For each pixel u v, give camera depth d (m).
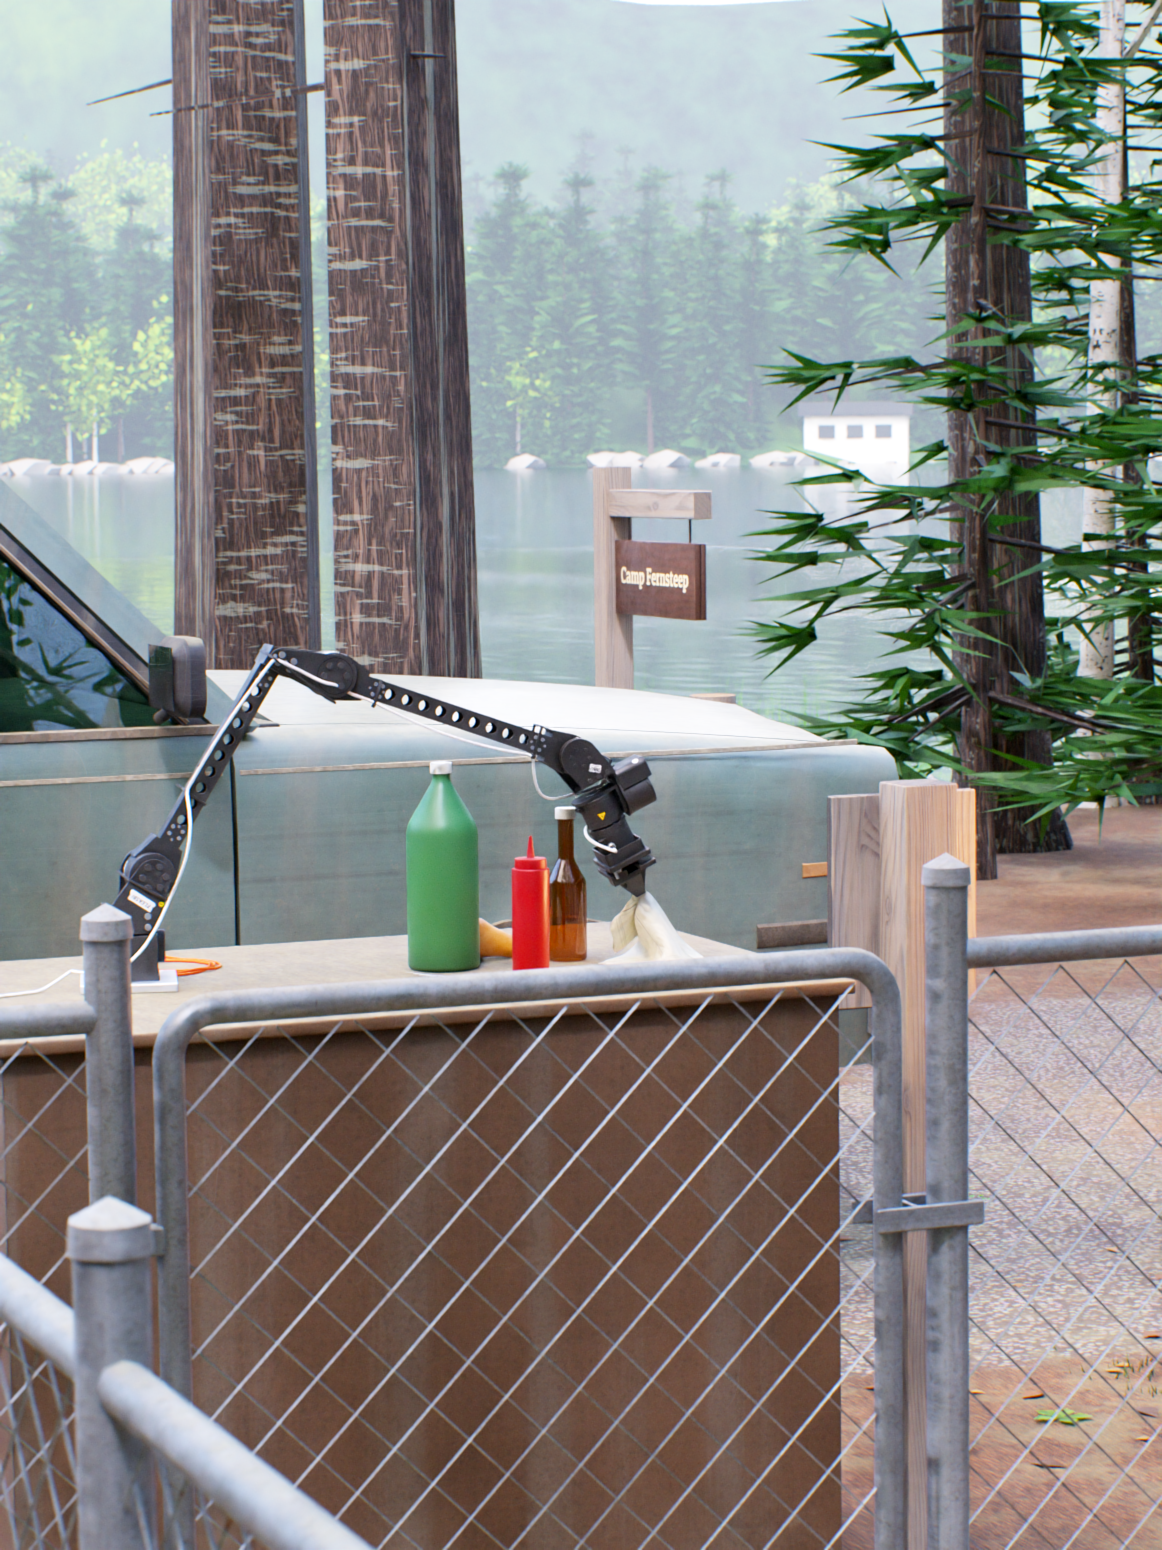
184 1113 3.833
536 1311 5.319
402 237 11.076
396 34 11.026
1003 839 16.540
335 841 7.392
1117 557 15.586
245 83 13.823
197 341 13.959
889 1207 4.156
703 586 10.746
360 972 5.598
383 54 11.048
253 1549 5.181
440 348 11.205
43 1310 2.446
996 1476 6.600
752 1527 5.480
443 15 11.164
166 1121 3.824
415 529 11.148
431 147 11.146
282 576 13.967
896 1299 4.167
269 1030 5.110
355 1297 5.211
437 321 11.191
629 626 11.309
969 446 15.413
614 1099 5.340
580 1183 5.330
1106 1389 7.194
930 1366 4.207
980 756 15.515
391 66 11.041
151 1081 5.072
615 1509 5.391
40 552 7.264
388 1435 5.246
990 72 15.179
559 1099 5.307
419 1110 5.226
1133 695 15.754
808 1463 5.507
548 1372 5.333
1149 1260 8.315
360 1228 5.205
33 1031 3.763
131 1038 3.806
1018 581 16.490
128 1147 3.804
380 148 11.078
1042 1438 6.847
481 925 5.697
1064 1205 8.923
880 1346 4.173
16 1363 5.029
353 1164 5.194
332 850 7.390
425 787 7.463
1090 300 18.391
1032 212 15.123
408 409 11.117
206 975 5.585
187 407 14.051
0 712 8.015
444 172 11.192
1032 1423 6.953
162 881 5.435
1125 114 18.436
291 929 7.368
